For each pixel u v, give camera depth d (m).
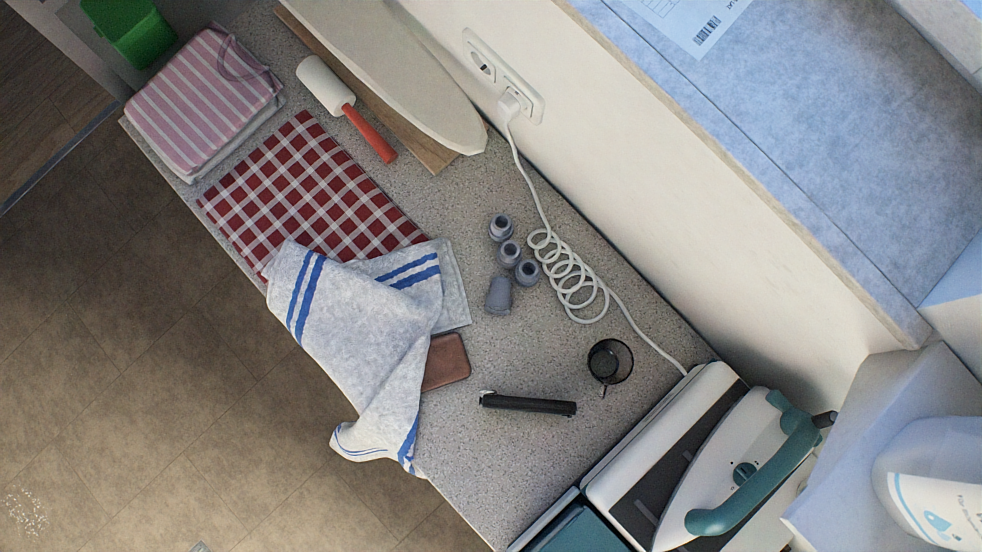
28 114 2.129
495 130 1.142
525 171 1.128
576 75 0.770
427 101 1.030
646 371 1.067
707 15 0.610
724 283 0.865
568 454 1.046
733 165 0.593
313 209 1.115
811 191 0.579
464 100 1.029
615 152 0.842
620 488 0.894
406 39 1.049
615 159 0.858
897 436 0.534
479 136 1.019
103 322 2.000
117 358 1.980
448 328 1.080
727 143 0.588
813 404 0.910
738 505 0.757
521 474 1.042
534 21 0.752
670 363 1.069
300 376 1.965
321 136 1.136
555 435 1.052
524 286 1.091
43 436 1.938
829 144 0.587
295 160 1.130
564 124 0.905
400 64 1.041
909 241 0.570
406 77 1.037
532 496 1.035
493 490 1.038
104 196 2.072
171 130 1.101
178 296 2.012
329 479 1.912
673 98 0.596
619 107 0.745
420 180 1.127
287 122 1.143
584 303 1.080
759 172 0.583
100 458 1.926
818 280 0.667
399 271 1.081
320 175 1.125
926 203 0.576
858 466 0.537
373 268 1.082
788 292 0.739
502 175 1.127
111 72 1.085
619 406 1.058
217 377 1.967
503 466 1.044
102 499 1.904
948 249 0.569
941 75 0.599
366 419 1.050
